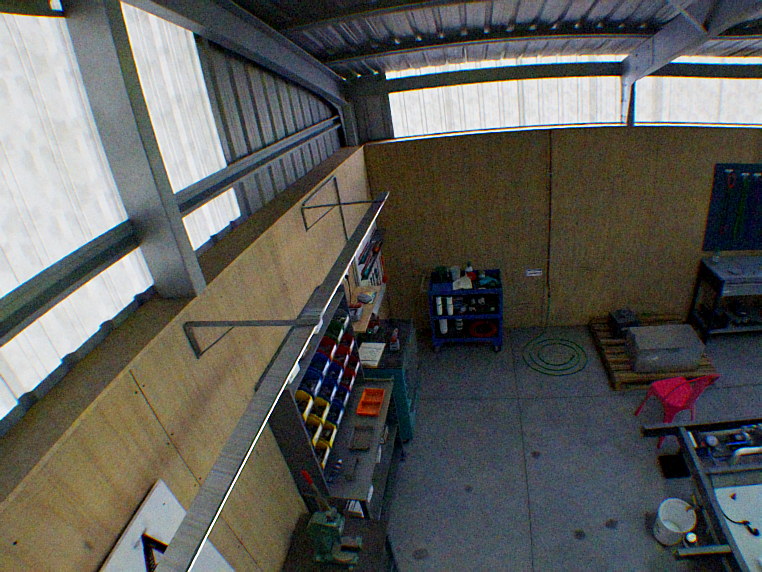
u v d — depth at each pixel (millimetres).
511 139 3982
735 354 3876
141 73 1575
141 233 1489
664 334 3773
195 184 1885
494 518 2958
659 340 3713
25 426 1003
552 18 2710
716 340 4145
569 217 4263
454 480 3336
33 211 1122
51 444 930
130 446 1212
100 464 1082
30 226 1113
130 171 1360
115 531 1091
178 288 1591
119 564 1041
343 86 4196
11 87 1019
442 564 2703
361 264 3978
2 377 1009
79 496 988
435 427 3894
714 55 3273
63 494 937
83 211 1329
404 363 3361
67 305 1255
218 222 2187
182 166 1885
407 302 5181
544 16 2677
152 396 1337
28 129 1090
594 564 2455
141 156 1322
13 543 777
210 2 1894
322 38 2938
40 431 979
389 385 3211
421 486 3336
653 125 3598
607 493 2923
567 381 4116
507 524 2891
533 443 3522
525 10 2575
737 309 4125
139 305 1633
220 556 1544
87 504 1010
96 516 1033
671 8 2316
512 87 3955
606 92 3775
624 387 3847
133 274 1585
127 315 1535
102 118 1270
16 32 1001
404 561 2769
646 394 3389
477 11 2608
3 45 968
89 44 1136
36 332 1128
